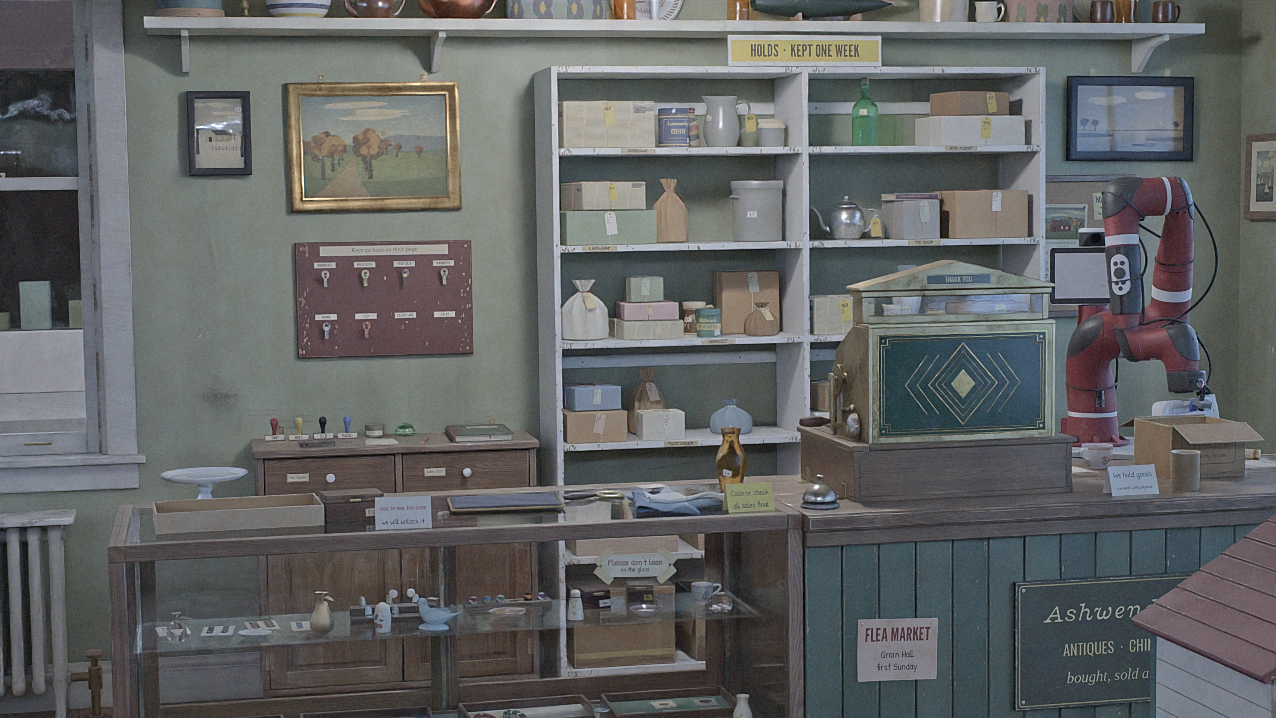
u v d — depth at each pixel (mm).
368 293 6593
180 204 6460
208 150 6444
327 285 6562
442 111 6607
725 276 6696
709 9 6784
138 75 6402
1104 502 4584
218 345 6519
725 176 6840
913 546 4518
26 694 6459
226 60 6457
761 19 6826
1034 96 6742
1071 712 4631
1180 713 2532
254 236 6518
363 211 6587
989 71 6654
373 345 6609
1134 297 5358
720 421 6659
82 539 6474
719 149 6477
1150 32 6825
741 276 6707
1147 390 7236
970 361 4652
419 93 6580
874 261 6978
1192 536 4664
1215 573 2582
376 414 6647
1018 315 4713
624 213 6455
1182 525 4639
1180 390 5287
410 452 6323
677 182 6806
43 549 6450
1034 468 4696
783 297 6801
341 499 4416
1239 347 7296
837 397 4833
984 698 4582
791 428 6755
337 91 6524
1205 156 7216
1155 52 7144
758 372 6918
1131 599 4628
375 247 6586
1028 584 4570
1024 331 4675
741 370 6904
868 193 6954
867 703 4522
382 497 4336
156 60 6410
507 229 6694
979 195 6707
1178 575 4649
